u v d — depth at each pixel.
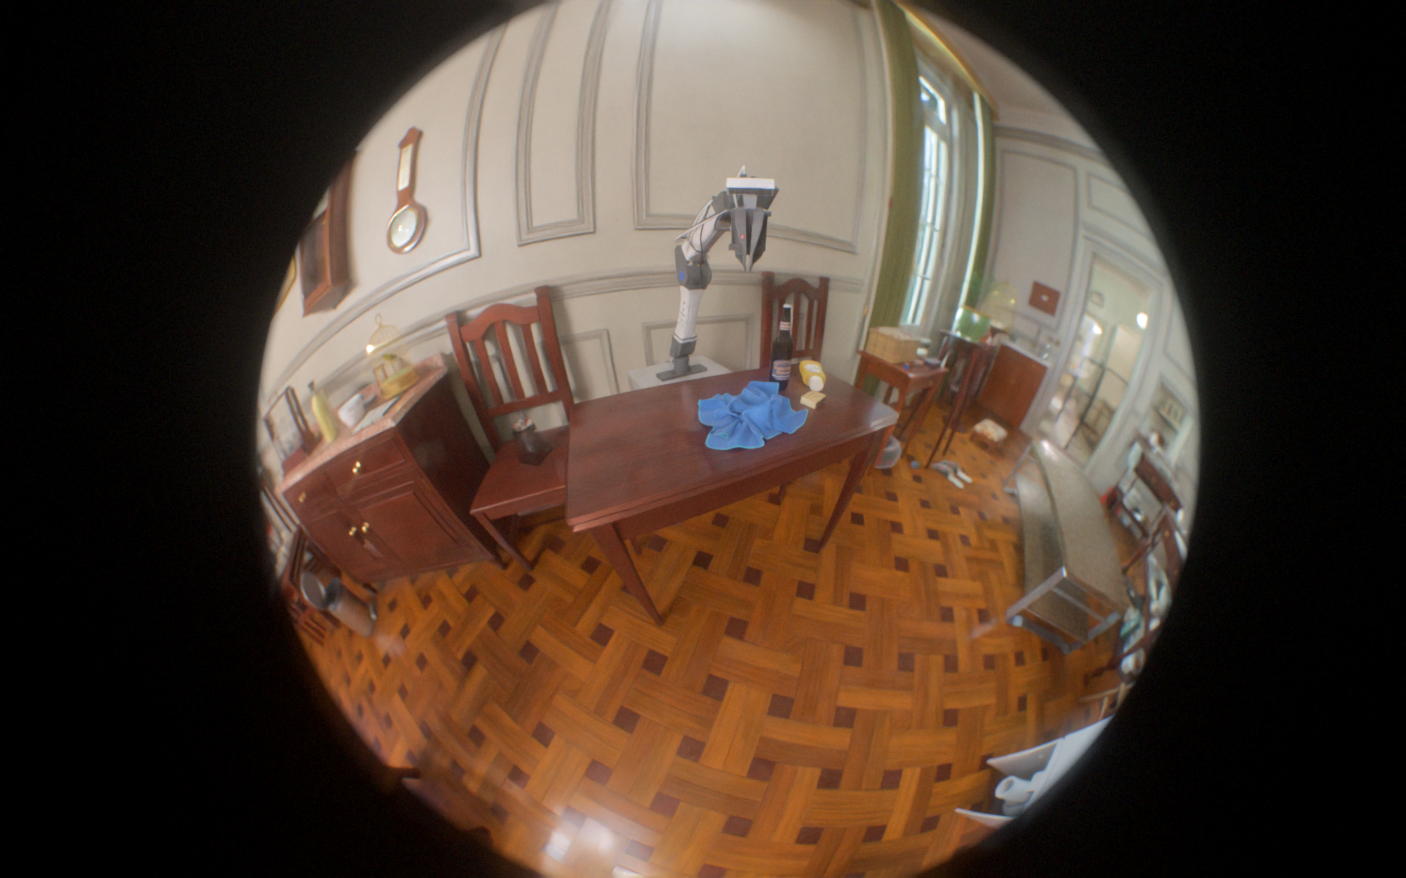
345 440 0.292
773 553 1.112
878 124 0.805
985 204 1.149
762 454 0.512
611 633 0.794
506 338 0.791
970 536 1.107
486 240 0.594
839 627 0.833
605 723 0.528
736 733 0.546
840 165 0.955
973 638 0.678
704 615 0.884
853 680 0.664
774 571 1.041
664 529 1.198
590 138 0.535
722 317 1.235
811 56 0.445
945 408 2.373
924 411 1.425
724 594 0.956
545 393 0.967
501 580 0.873
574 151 0.552
